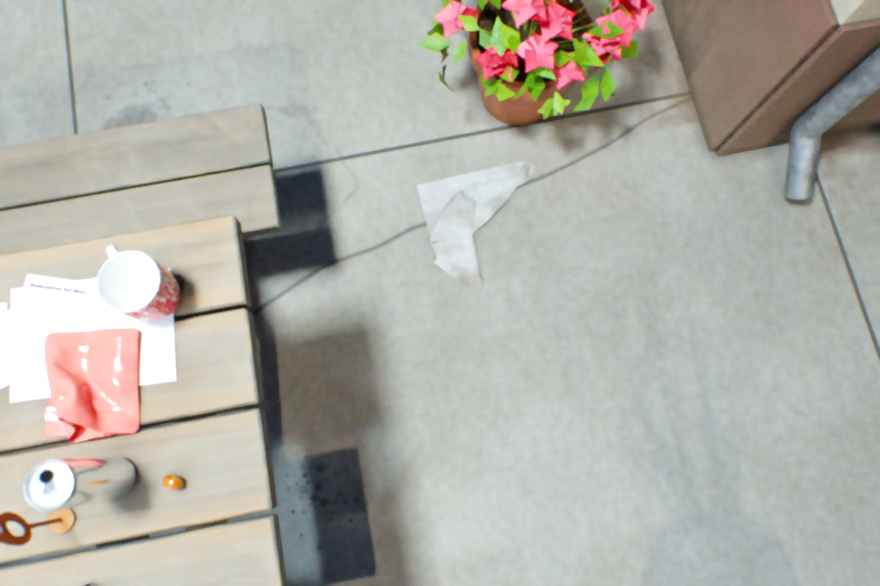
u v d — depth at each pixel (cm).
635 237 170.9
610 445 159.5
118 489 79.8
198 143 129.4
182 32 183.2
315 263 169.0
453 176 174.3
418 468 158.1
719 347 164.8
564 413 161.1
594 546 154.5
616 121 177.9
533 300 167.1
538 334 165.3
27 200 126.8
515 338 165.0
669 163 175.3
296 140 176.3
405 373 163.0
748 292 167.8
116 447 85.6
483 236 170.7
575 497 156.9
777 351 164.6
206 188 127.4
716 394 162.3
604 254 169.8
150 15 184.3
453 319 166.0
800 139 159.1
